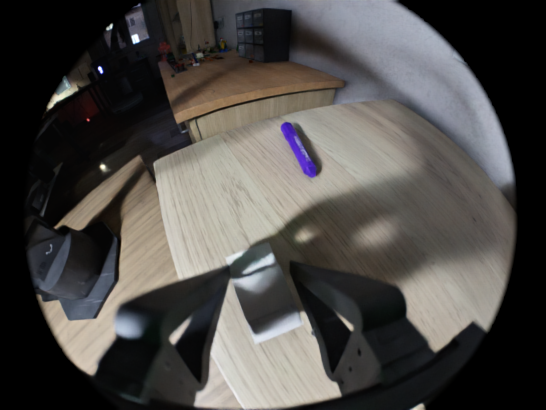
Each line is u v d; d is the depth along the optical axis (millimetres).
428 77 258
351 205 162
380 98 421
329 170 188
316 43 479
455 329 89
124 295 205
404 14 189
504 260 116
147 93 2325
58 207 1061
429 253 133
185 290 59
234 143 213
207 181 177
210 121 401
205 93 375
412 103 341
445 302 105
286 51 574
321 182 177
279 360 94
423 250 135
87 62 1468
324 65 521
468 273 116
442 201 169
